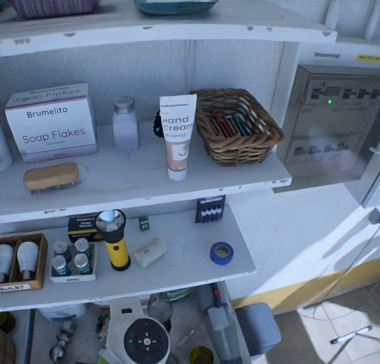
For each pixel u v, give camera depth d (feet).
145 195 1.513
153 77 1.878
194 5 1.036
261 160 1.732
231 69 1.964
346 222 3.880
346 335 5.549
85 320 3.114
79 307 3.005
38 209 1.397
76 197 1.476
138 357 1.201
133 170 1.658
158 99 1.998
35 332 2.934
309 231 3.757
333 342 5.434
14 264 2.133
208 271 2.350
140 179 1.603
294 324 5.841
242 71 1.992
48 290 2.116
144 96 1.957
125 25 0.935
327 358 5.256
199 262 2.412
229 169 1.701
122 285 2.211
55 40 0.891
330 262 4.726
